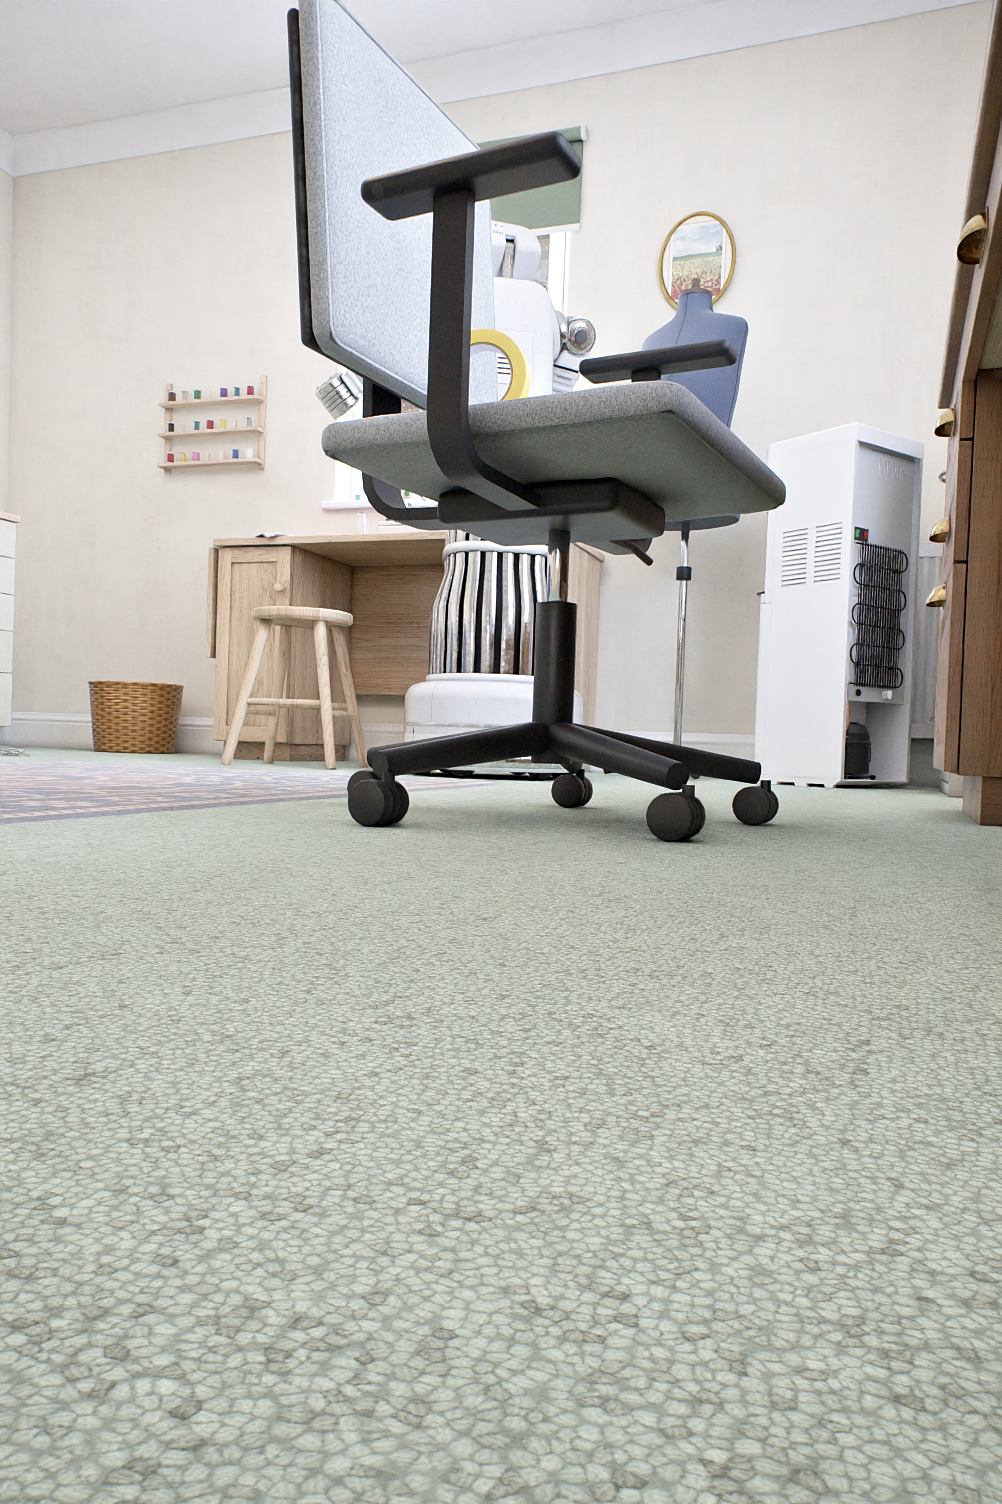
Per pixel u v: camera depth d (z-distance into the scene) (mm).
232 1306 183
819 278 3526
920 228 3424
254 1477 142
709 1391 164
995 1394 167
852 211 3493
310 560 3736
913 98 3433
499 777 2814
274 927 536
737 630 3612
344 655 3220
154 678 4403
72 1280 190
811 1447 152
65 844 877
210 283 4310
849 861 964
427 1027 361
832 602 2932
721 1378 168
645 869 843
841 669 2904
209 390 4313
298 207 1293
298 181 1294
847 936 570
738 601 3611
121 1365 166
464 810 1462
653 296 3709
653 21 3634
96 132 4423
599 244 3774
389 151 1387
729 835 1203
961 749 1546
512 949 500
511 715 2611
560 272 3952
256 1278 193
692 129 3666
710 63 3646
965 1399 165
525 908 624
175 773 2195
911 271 3433
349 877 733
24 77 4106
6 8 3726
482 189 1087
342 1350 171
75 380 4533
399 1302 186
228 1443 149
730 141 3623
